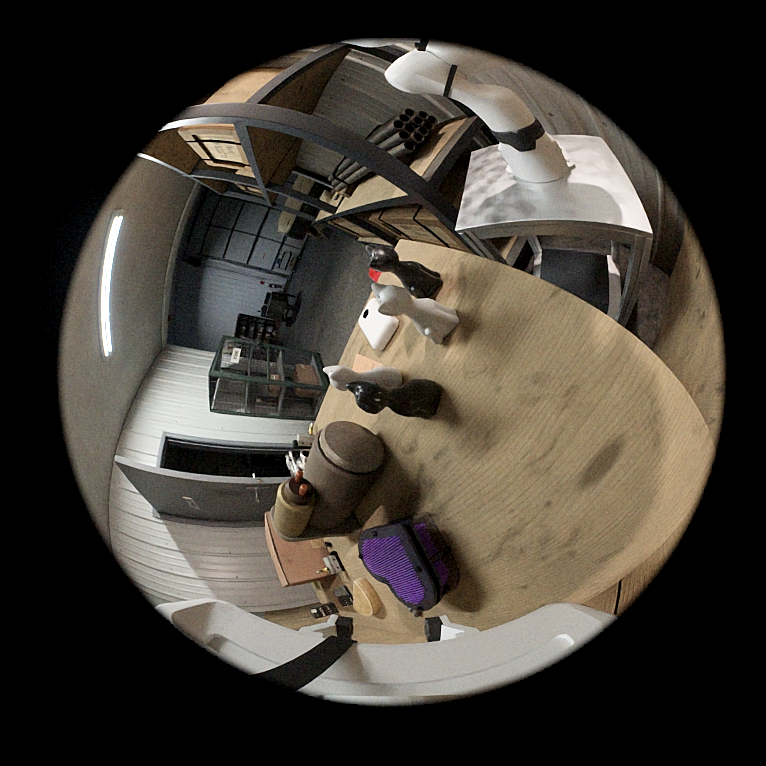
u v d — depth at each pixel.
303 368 2.801
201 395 1.871
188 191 0.876
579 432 0.126
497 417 0.193
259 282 7.578
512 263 0.853
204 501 0.782
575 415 0.132
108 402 0.504
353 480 0.245
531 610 0.077
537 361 0.168
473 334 0.229
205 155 0.292
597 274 0.459
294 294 6.180
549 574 0.093
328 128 0.247
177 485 0.601
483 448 0.199
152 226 0.613
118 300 0.523
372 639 0.178
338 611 0.373
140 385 1.204
